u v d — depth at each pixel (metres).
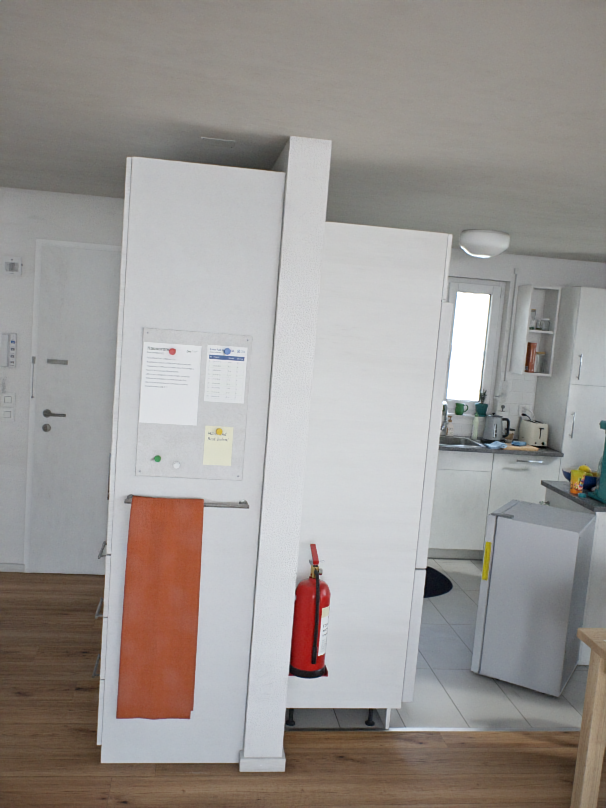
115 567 2.926
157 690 2.929
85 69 2.156
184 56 1.976
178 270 2.820
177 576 2.892
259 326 2.885
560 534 3.784
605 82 1.915
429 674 4.013
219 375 2.875
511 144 2.630
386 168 3.216
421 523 3.338
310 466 3.237
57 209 4.771
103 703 2.990
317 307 2.855
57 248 4.774
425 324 3.226
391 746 3.301
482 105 2.199
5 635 4.071
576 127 2.349
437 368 3.260
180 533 2.873
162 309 2.829
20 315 4.820
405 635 3.391
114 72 2.163
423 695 3.780
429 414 3.278
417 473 3.304
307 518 3.263
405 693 3.428
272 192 2.830
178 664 2.934
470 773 3.146
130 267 2.796
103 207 4.806
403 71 1.958
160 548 2.862
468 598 5.191
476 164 2.995
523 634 3.906
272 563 2.955
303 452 2.917
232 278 2.849
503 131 2.467
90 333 4.865
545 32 1.629
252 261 2.851
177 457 2.893
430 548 6.004
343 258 3.146
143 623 2.896
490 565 3.976
